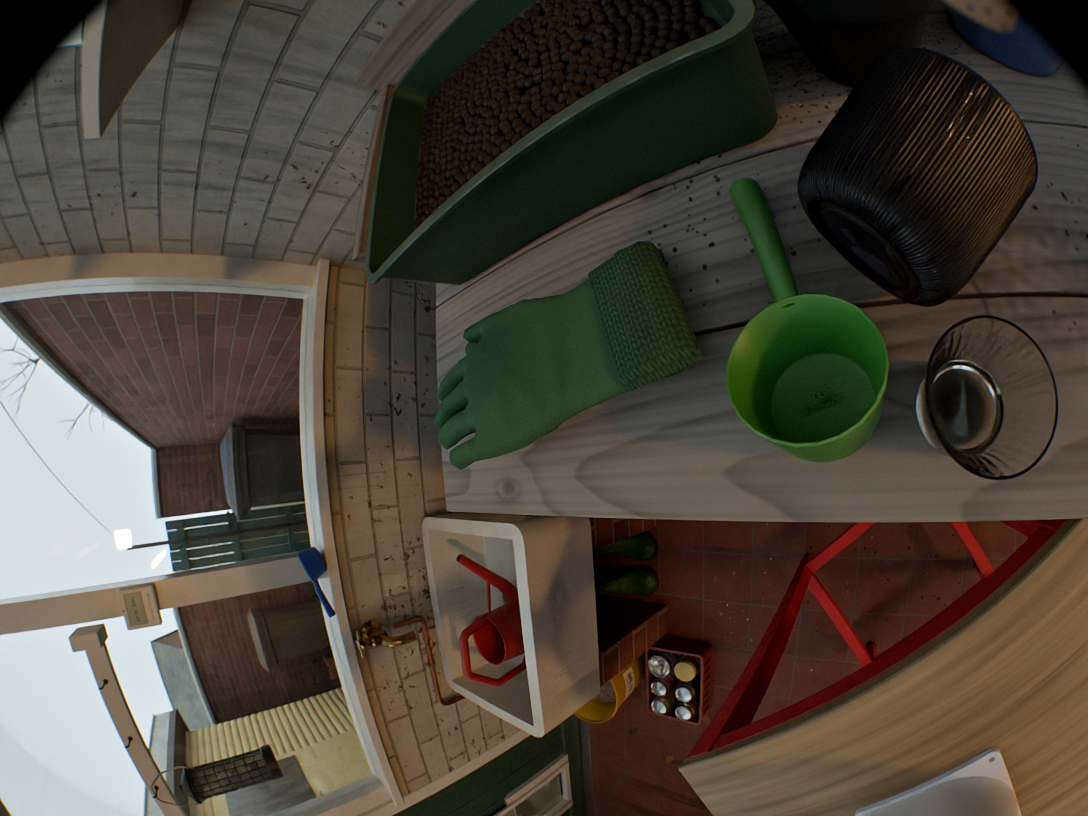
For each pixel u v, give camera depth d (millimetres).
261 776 516
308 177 443
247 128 283
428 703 941
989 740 118
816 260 156
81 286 323
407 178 308
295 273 701
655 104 132
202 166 306
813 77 117
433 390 995
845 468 163
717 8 96
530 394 226
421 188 304
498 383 233
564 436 284
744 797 250
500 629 793
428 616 966
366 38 217
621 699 1110
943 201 61
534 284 289
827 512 171
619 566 1319
